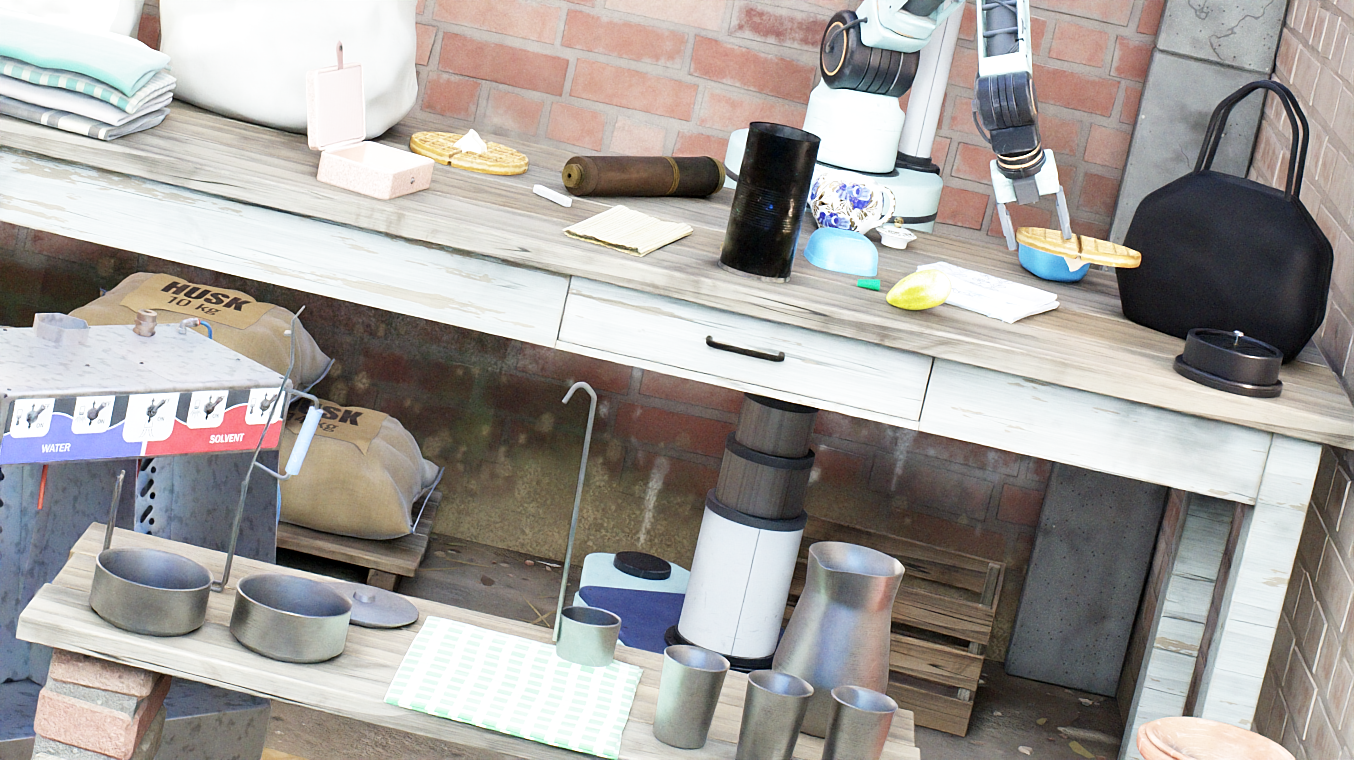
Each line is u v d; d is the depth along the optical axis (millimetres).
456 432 6579
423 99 6505
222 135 4888
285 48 4972
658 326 4680
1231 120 6309
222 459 4417
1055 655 6462
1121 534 6422
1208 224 4852
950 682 6067
